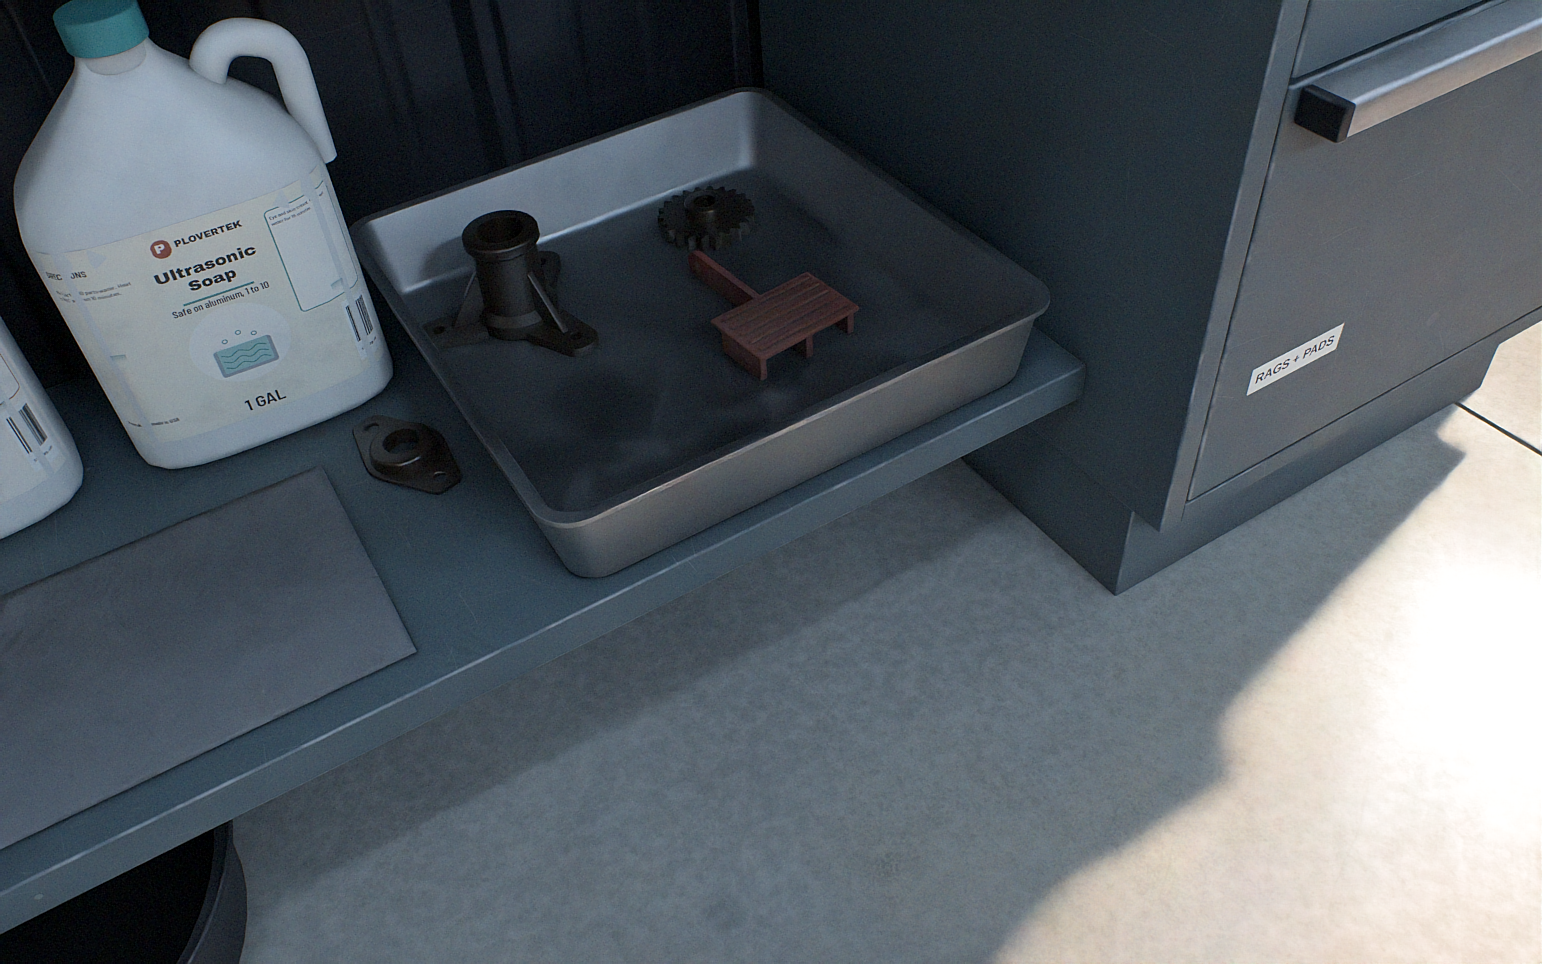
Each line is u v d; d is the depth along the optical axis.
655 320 0.934
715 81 1.139
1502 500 1.006
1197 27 0.662
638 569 0.756
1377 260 0.808
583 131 1.094
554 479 0.815
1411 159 0.758
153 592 0.764
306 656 0.717
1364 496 1.020
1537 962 0.738
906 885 0.802
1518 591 0.938
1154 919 0.774
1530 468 1.030
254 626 0.737
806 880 0.810
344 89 0.965
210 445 0.843
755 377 0.877
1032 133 0.816
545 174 0.994
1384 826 0.808
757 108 1.052
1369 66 0.668
